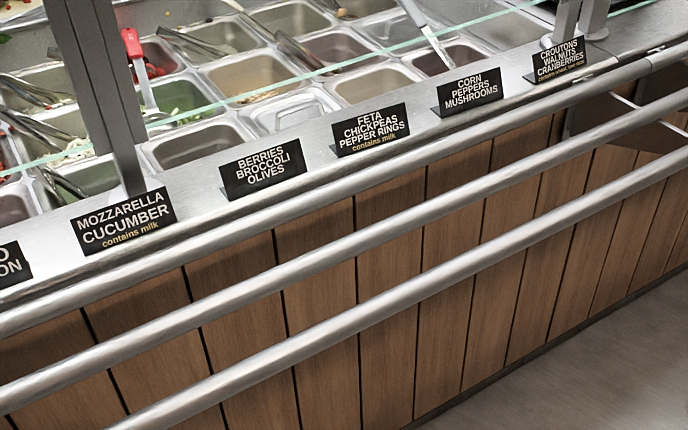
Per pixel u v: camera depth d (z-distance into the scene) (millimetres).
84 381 827
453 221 1055
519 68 1028
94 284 684
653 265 1591
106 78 699
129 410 900
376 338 1125
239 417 1042
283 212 765
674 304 1771
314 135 907
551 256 1293
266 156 814
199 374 935
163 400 578
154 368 880
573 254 1338
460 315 1233
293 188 830
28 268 713
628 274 1541
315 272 707
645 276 1603
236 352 951
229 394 594
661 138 928
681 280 1835
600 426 1509
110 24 673
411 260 1053
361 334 1094
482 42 1277
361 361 1140
